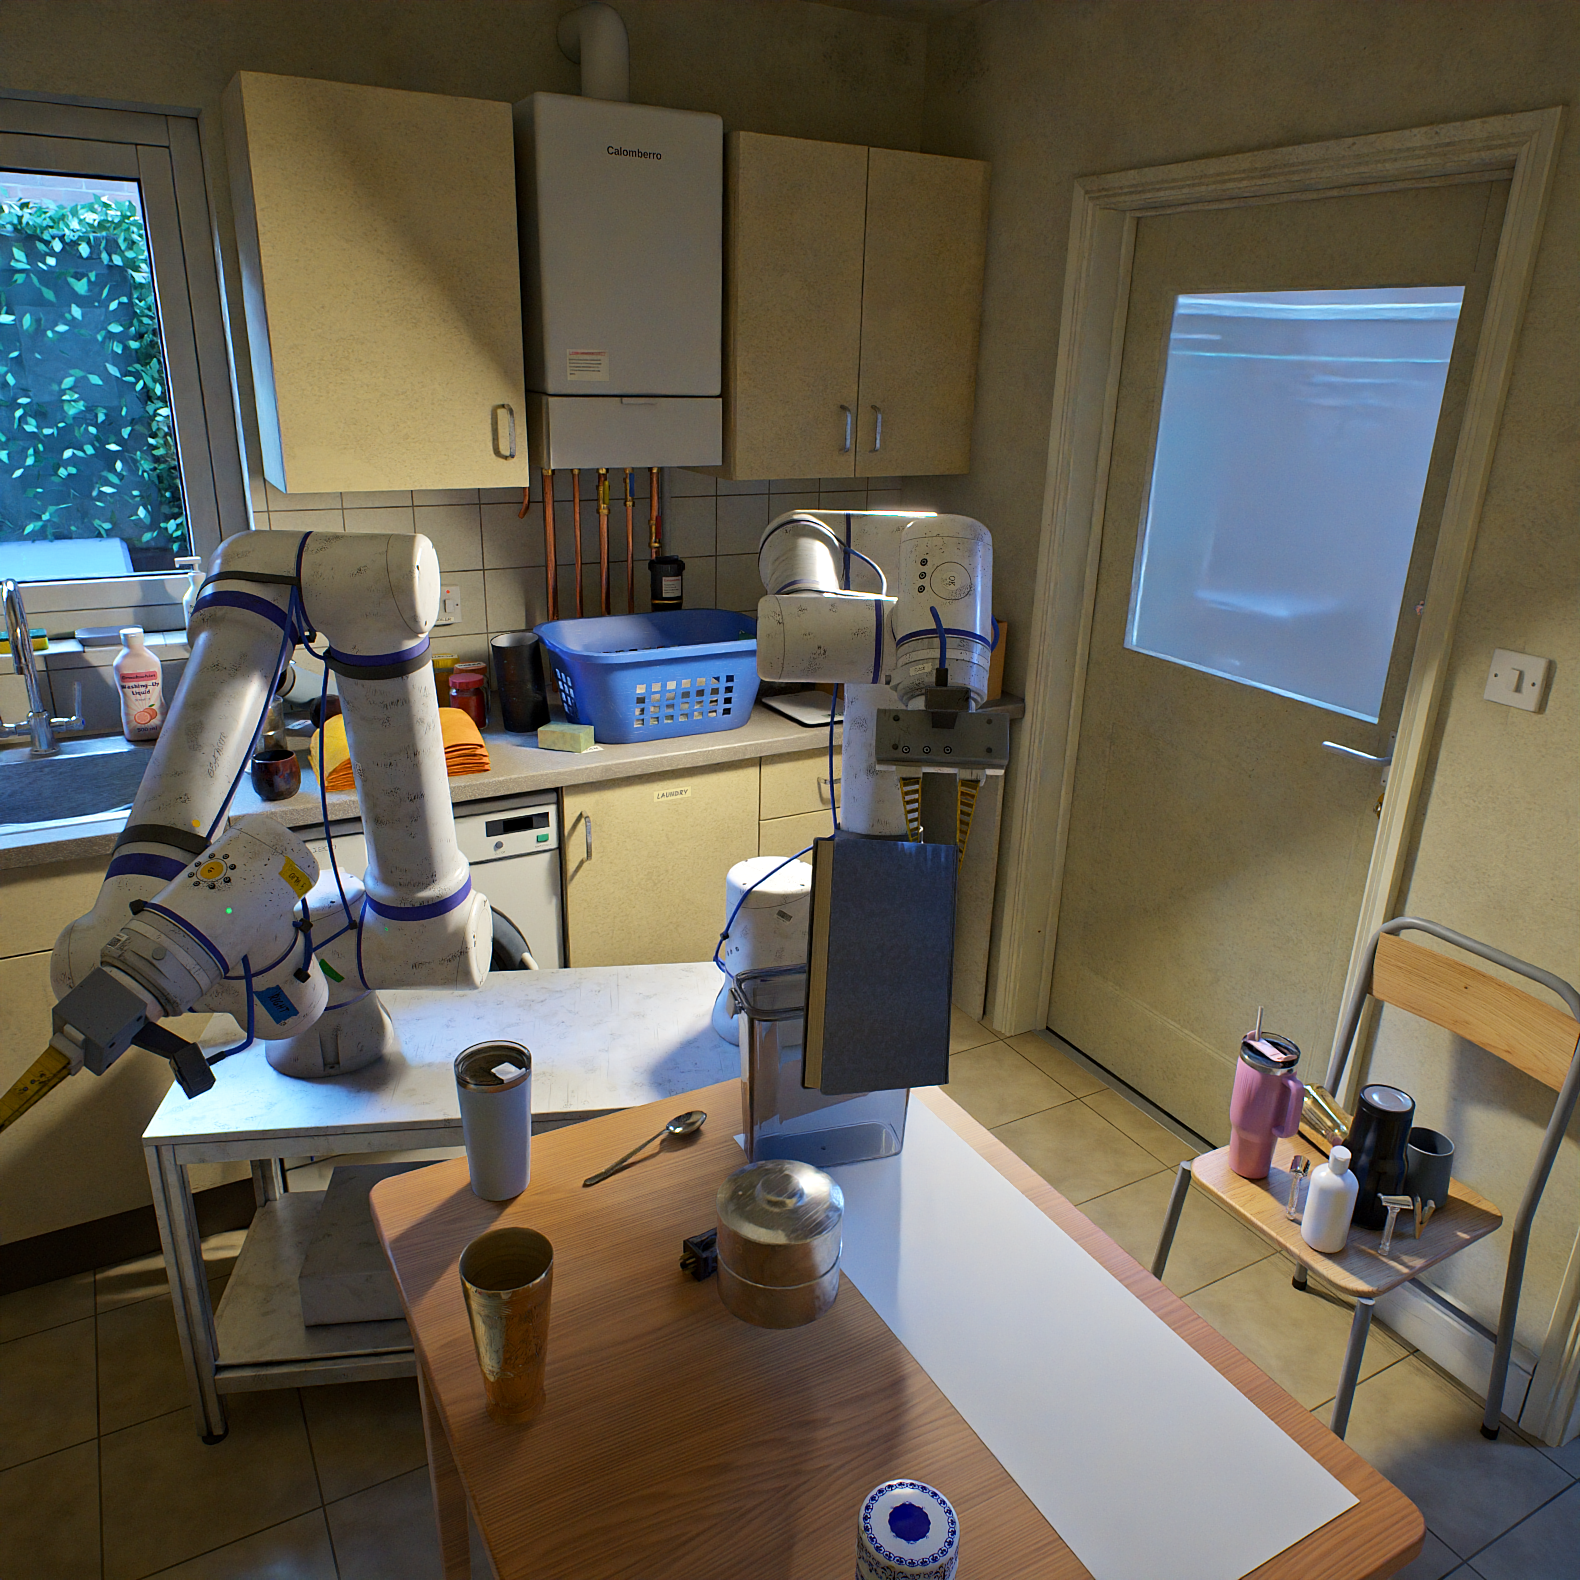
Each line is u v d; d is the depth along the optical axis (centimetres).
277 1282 211.0
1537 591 186.8
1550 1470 199.4
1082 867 304.0
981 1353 122.9
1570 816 187.4
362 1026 194.6
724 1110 160.9
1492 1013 193.7
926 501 321.3
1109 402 269.8
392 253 223.0
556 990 219.4
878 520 189.4
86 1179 221.0
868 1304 128.9
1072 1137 280.9
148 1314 222.9
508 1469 108.8
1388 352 215.5
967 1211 143.2
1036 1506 106.7
